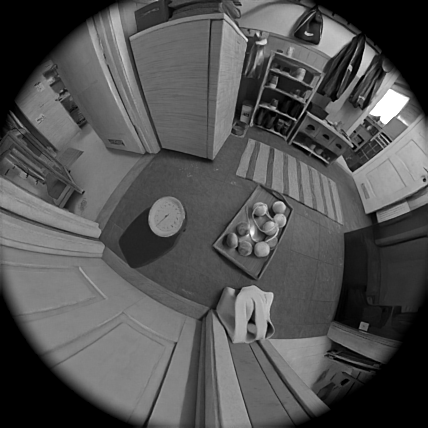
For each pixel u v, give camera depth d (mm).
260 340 258
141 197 678
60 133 817
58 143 869
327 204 782
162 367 121
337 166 1129
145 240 517
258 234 612
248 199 672
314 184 861
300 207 742
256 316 310
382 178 559
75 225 353
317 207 750
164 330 268
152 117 567
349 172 1148
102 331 129
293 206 739
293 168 907
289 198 764
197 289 499
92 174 739
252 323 372
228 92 452
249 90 933
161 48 177
